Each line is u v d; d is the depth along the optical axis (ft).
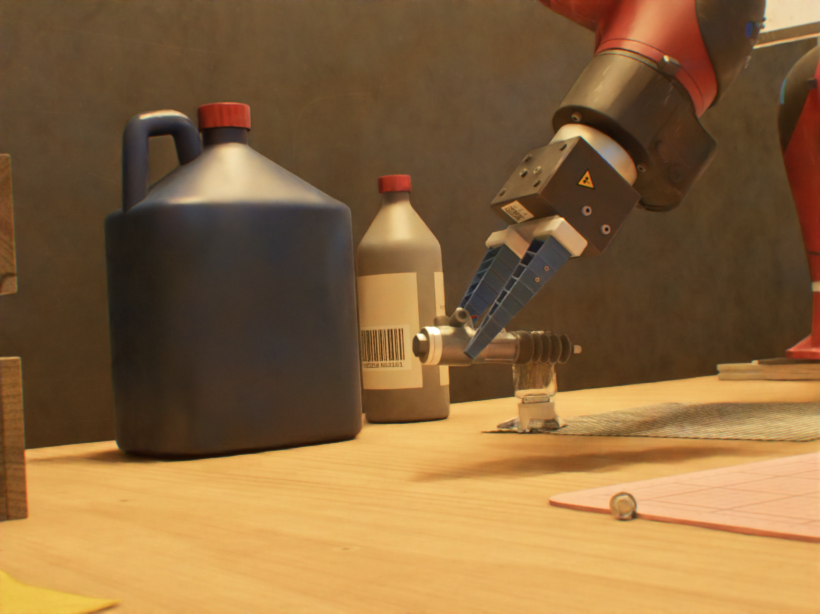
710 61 2.664
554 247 2.493
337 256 3.343
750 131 5.839
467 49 4.804
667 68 2.606
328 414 3.293
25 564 1.730
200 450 3.076
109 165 3.886
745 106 5.826
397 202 3.939
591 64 2.706
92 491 2.540
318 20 4.390
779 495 1.913
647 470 2.372
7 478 2.172
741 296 5.737
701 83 2.666
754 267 5.806
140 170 3.204
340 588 1.450
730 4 2.684
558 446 2.905
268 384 3.185
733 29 2.684
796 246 6.010
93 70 3.870
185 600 1.432
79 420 3.784
